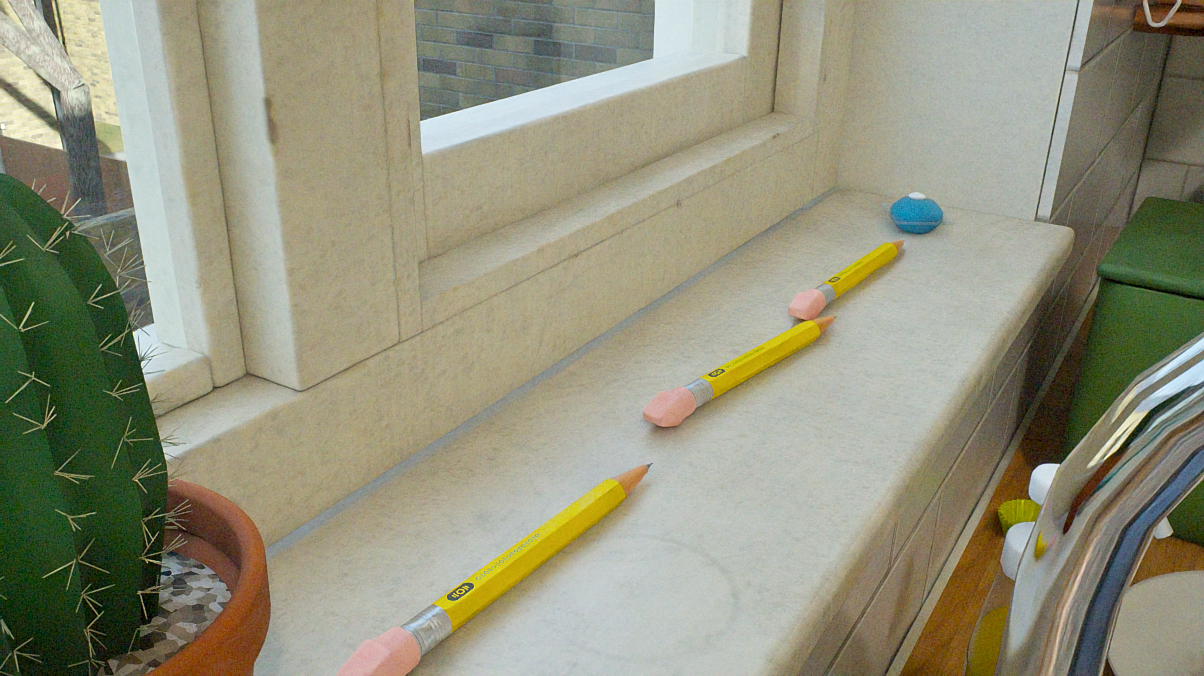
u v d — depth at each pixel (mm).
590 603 331
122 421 202
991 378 655
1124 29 822
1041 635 239
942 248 651
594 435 429
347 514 374
